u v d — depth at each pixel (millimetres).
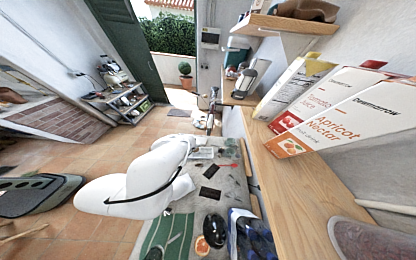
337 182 218
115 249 842
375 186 182
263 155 252
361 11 237
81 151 1439
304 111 225
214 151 723
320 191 201
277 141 228
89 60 1307
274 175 216
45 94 1080
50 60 1002
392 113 96
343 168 227
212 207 485
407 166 157
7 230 861
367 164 195
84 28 1212
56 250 811
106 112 1560
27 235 852
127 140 1651
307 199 188
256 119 363
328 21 267
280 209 173
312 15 267
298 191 197
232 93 568
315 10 256
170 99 2777
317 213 173
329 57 291
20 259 766
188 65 2689
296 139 188
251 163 645
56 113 1144
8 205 814
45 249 809
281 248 141
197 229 426
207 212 470
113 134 1714
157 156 153
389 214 165
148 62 1673
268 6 361
